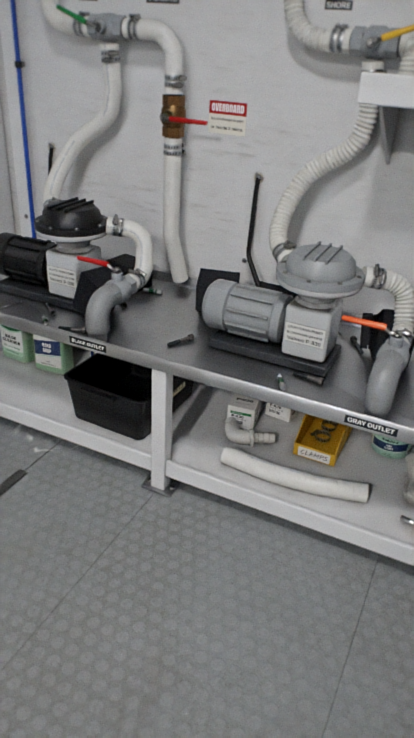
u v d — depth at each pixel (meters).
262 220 1.549
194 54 1.448
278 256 1.325
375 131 1.343
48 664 1.058
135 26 1.393
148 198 1.669
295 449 1.503
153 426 1.388
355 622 1.165
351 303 1.537
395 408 1.211
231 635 1.127
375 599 1.215
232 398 1.610
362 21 1.265
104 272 1.483
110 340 1.413
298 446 1.495
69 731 0.960
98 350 1.353
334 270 1.200
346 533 1.279
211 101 1.477
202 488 1.411
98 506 1.411
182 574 1.247
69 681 1.033
